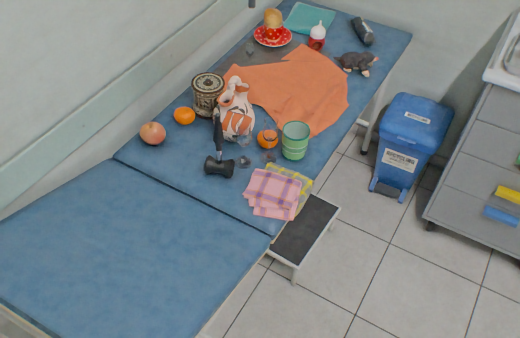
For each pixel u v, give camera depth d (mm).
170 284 1213
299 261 1979
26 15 1149
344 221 2331
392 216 2364
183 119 1677
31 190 1398
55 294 1137
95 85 1449
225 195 1511
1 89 1171
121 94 1548
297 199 1479
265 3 2212
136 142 1643
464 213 2074
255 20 2193
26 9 1142
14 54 1163
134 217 1385
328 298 2065
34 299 1117
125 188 1478
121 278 1205
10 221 1294
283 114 1759
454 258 2226
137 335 1086
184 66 1830
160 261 1268
